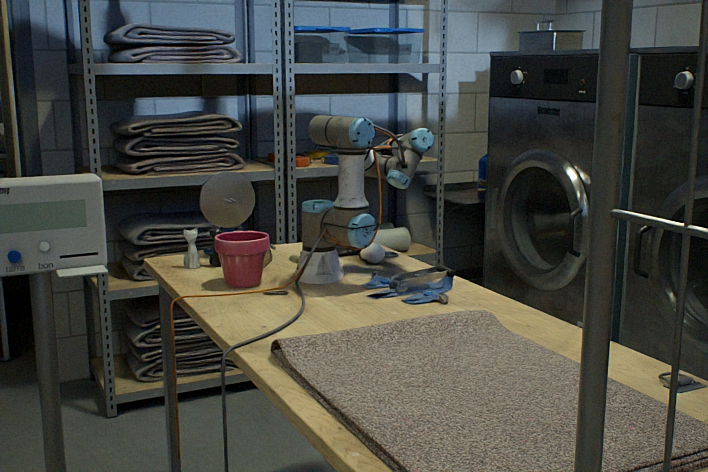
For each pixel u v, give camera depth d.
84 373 3.787
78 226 1.751
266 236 2.112
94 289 3.384
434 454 1.142
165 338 2.390
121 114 3.642
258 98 3.909
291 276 2.183
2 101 6.714
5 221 1.684
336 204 2.017
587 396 0.712
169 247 3.413
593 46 4.327
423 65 3.706
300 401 1.370
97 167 3.154
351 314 1.849
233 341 1.669
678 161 2.739
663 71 2.757
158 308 3.519
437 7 4.244
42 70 3.465
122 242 3.615
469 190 4.481
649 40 3.977
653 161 2.838
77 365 3.765
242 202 2.408
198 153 3.474
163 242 3.384
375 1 4.083
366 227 2.017
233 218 2.405
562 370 1.449
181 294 2.012
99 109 3.597
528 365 1.479
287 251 2.477
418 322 1.660
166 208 3.812
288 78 3.430
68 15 3.466
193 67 3.248
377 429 1.220
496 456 1.136
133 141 3.280
